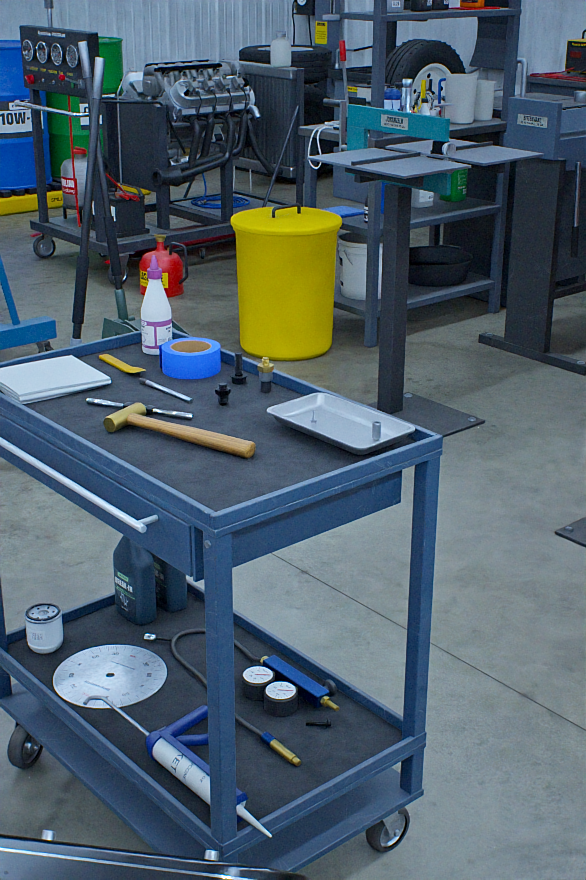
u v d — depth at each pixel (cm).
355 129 433.3
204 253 675.7
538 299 507.7
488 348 531.5
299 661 250.1
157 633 260.9
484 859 235.7
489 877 231.2
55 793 253.2
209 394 226.8
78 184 648.1
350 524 370.6
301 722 231.5
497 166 413.5
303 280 499.4
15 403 215.6
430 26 861.6
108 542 358.7
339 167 830.7
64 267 658.3
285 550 354.6
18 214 784.0
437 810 249.0
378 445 198.5
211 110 641.4
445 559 350.0
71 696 238.6
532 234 501.7
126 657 251.7
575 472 407.9
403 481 400.3
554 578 339.9
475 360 516.2
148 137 640.0
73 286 622.5
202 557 182.2
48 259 674.5
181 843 216.3
